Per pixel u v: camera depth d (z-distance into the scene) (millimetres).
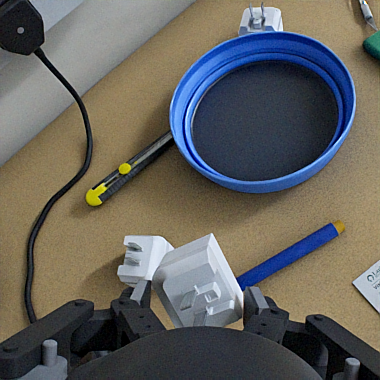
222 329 94
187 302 197
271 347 91
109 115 487
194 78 447
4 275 430
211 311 214
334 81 407
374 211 349
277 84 432
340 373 141
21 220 456
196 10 526
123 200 428
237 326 340
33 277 418
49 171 476
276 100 422
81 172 453
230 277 232
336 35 444
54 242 430
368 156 373
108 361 91
